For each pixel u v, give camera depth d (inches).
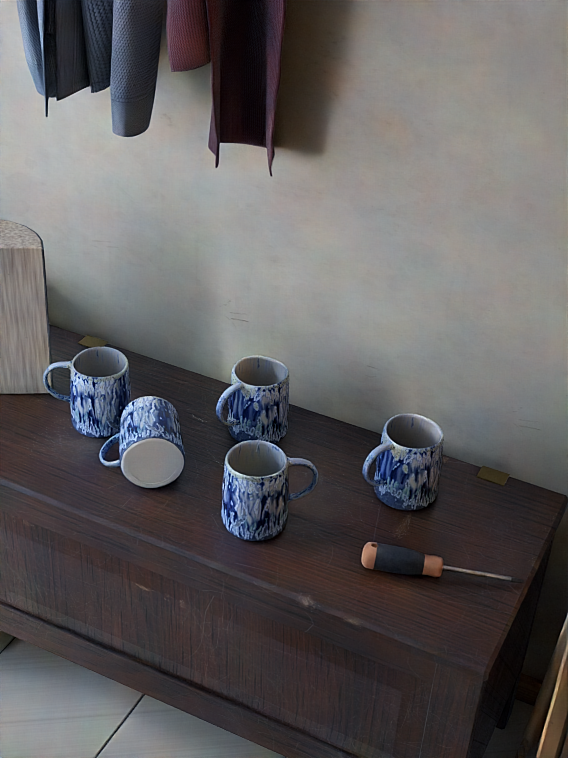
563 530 68.60
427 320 65.63
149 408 63.52
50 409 68.72
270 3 57.35
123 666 68.34
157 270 72.66
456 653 54.82
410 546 60.67
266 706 64.41
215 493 63.31
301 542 60.49
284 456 59.68
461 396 67.15
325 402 71.86
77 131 70.09
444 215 61.91
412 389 68.45
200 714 67.29
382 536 61.19
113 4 58.16
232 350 73.14
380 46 58.84
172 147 67.59
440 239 62.72
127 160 69.50
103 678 75.67
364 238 64.81
